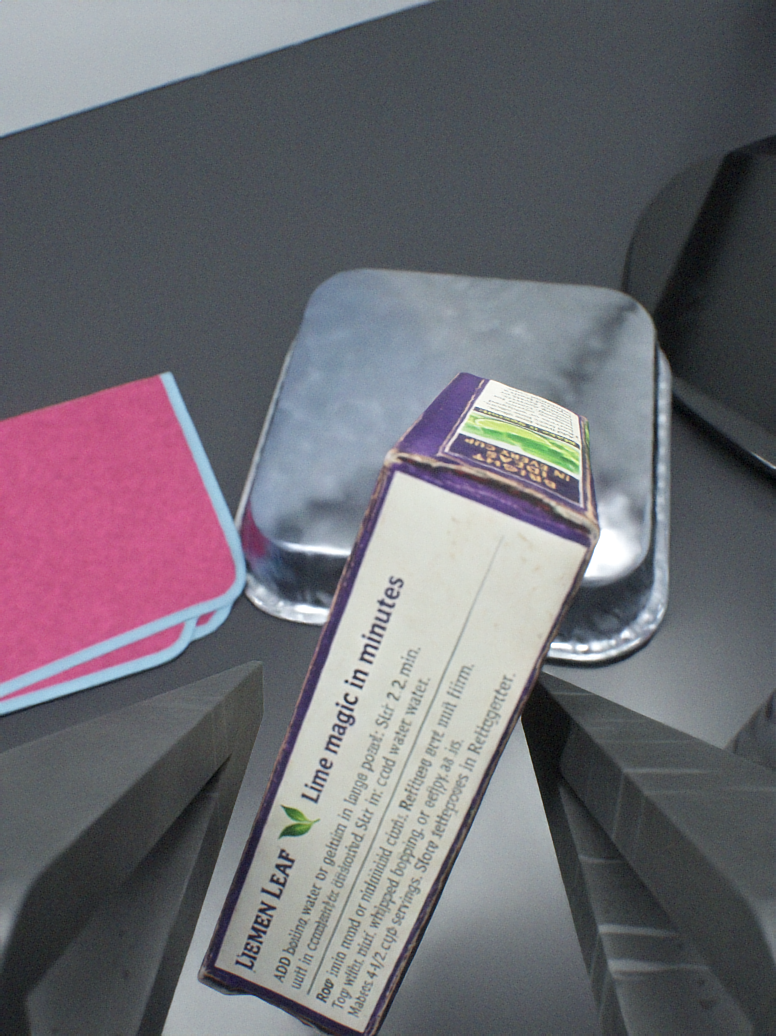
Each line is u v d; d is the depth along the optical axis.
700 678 0.393
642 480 0.393
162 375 0.486
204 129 0.622
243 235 0.560
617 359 0.431
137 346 0.508
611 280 0.533
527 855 0.353
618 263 0.541
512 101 0.635
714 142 0.606
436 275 0.469
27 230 0.565
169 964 0.106
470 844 0.355
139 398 0.478
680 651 0.400
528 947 0.335
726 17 0.693
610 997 0.103
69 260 0.549
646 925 0.107
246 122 0.626
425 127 0.620
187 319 0.520
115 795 0.087
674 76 0.650
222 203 0.577
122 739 0.102
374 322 0.453
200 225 0.566
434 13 0.703
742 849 0.078
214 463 0.462
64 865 0.075
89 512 0.440
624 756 0.101
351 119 0.626
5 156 0.608
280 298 0.528
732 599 0.414
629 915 0.108
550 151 0.603
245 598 0.418
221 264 0.545
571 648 0.393
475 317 0.451
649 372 0.426
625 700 0.388
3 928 0.067
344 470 0.405
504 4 0.709
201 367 0.499
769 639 0.402
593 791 0.107
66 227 0.567
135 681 0.396
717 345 0.496
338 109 0.633
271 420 0.428
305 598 0.406
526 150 0.604
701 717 0.383
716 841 0.079
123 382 0.493
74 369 0.499
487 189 0.581
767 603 0.413
